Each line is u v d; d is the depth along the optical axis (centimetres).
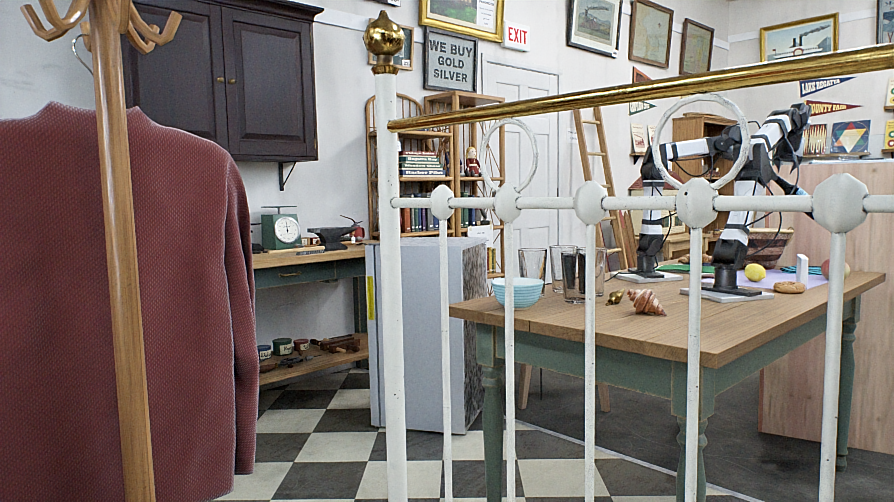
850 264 247.0
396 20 391.7
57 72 265.3
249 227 113.3
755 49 724.5
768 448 253.7
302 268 298.4
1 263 86.6
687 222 56.6
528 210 497.2
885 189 238.5
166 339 104.0
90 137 93.2
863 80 650.2
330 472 239.8
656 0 619.6
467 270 272.7
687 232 657.4
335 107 364.0
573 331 147.1
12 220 87.9
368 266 275.3
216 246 107.5
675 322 150.7
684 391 135.2
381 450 259.2
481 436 271.8
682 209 56.4
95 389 97.0
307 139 325.3
